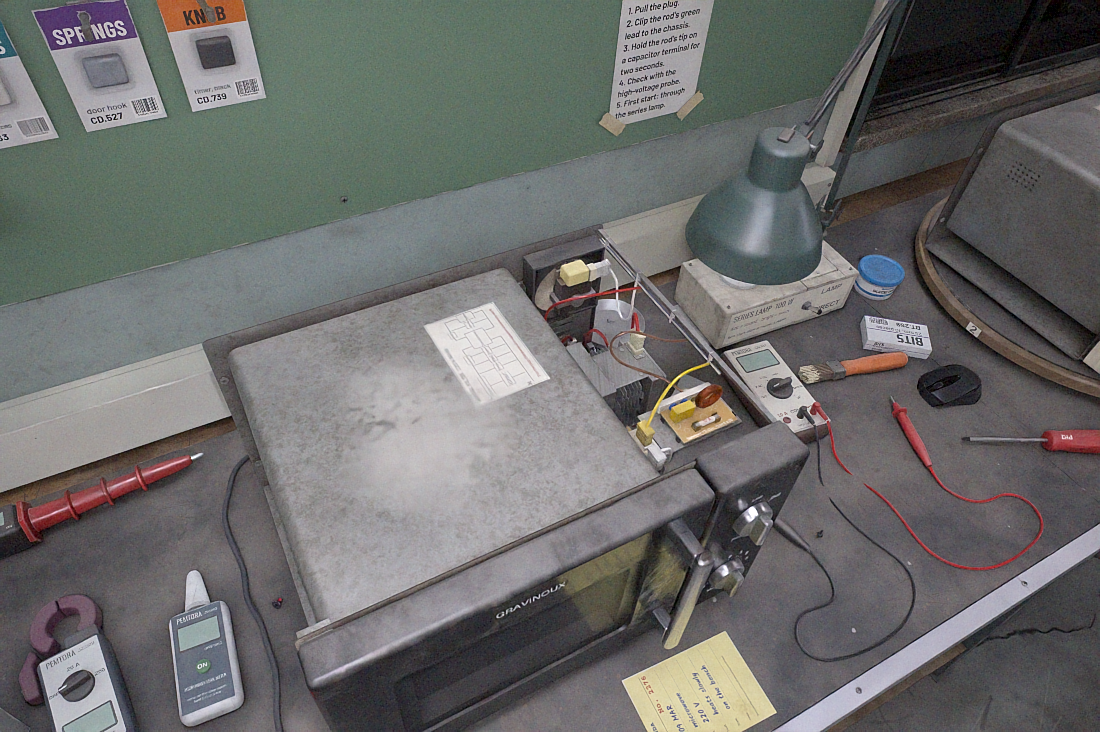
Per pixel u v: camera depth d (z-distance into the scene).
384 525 0.647
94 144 0.751
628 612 0.783
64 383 0.938
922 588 0.926
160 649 0.830
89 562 0.895
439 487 0.676
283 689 0.808
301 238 0.961
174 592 0.875
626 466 0.701
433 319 0.821
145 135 0.768
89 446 0.953
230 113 0.794
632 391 0.850
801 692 0.833
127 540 0.917
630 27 0.962
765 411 0.742
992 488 1.033
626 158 1.142
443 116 0.921
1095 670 1.791
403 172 0.948
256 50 0.764
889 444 1.076
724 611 0.893
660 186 1.222
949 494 1.023
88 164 0.761
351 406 0.734
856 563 0.945
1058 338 1.155
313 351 0.780
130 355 0.957
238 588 0.882
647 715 0.807
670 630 0.771
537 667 0.762
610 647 0.823
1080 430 1.077
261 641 0.842
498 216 1.097
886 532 0.977
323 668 0.548
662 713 0.810
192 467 0.992
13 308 0.842
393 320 0.817
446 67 0.878
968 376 1.128
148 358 0.973
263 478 0.949
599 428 0.730
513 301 0.847
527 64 0.928
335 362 0.771
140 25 0.700
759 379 1.097
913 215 1.465
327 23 0.780
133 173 0.788
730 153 1.249
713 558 0.666
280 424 0.715
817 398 1.129
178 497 0.961
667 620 0.797
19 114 0.697
